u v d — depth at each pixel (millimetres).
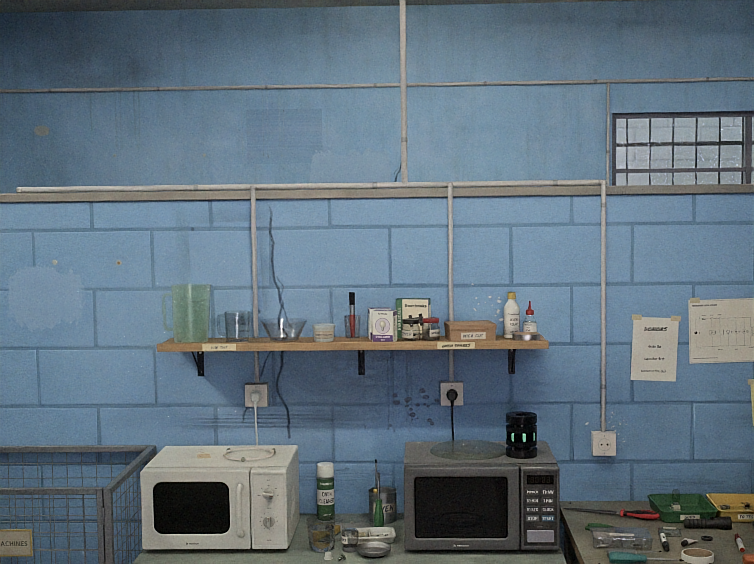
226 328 3881
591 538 3465
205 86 6391
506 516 3437
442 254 3835
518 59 6333
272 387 3893
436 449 3657
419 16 6335
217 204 3850
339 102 6388
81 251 3880
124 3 6157
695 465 3859
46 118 6457
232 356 3888
